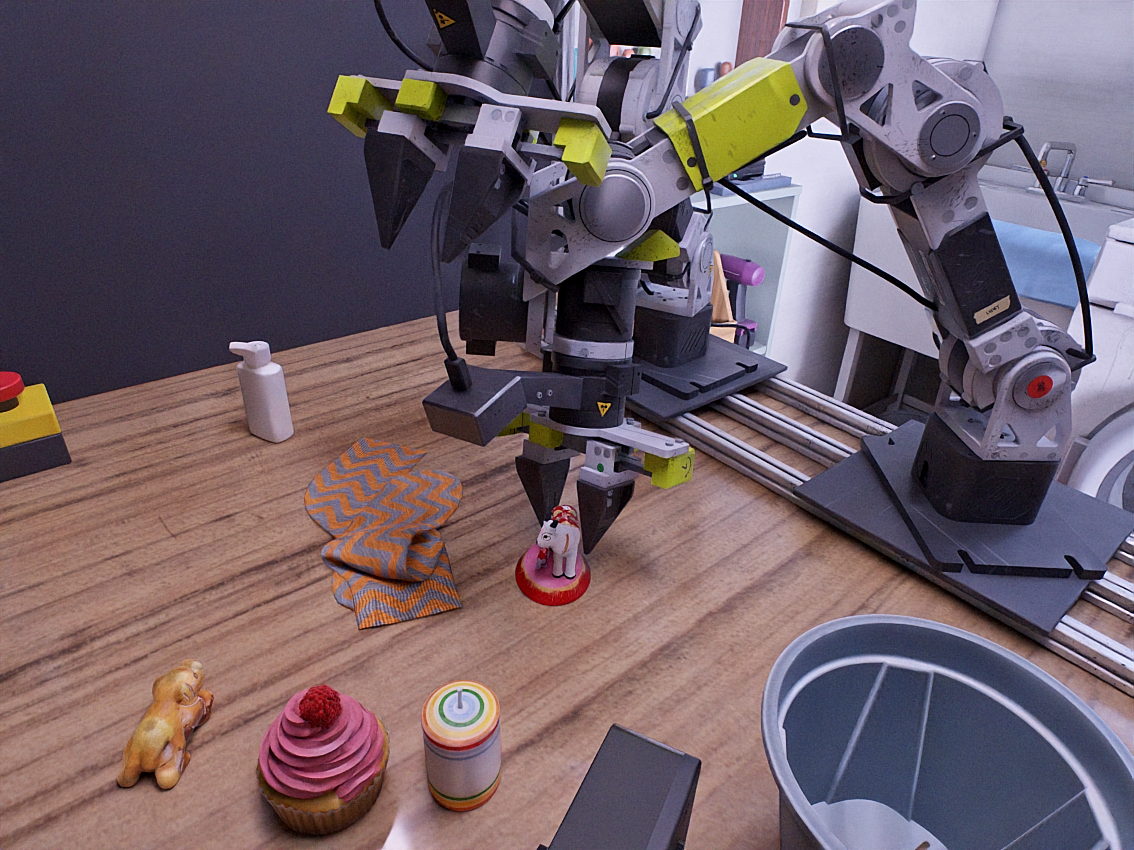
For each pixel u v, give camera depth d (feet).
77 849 1.132
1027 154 1.382
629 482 1.625
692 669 1.512
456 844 1.170
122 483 2.005
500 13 1.238
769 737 0.929
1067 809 0.971
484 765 1.180
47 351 2.299
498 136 1.225
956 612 1.692
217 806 1.207
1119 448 3.933
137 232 2.331
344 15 2.470
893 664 1.133
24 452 1.987
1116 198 6.127
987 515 1.804
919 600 1.724
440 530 1.884
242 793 1.230
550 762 1.309
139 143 2.235
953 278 1.510
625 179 1.349
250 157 2.461
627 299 1.555
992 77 6.658
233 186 2.463
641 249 1.519
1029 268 5.066
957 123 1.327
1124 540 1.832
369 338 2.962
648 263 1.514
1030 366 1.596
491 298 1.512
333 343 2.903
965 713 1.119
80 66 2.064
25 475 2.013
